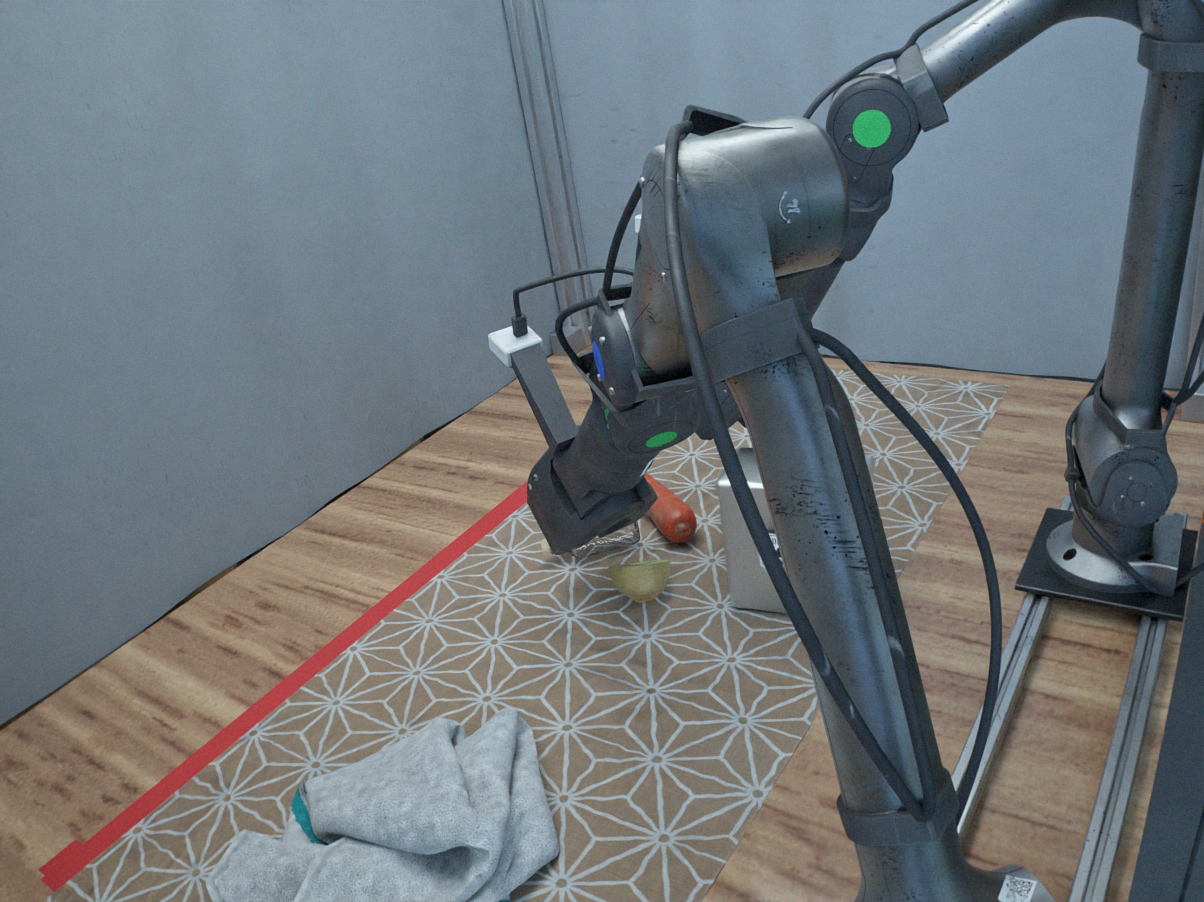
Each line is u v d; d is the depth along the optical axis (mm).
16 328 851
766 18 1173
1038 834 604
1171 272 663
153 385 983
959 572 867
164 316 978
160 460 1003
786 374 385
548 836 647
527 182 1432
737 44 1212
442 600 963
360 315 1201
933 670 760
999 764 663
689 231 375
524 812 653
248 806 743
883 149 663
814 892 598
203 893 669
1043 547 835
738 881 615
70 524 920
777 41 1180
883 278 1250
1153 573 748
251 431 1084
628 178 1399
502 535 1057
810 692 761
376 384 1240
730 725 743
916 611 829
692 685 792
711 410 296
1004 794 639
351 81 1135
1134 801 611
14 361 854
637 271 539
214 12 971
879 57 649
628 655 840
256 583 1051
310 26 1072
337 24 1104
